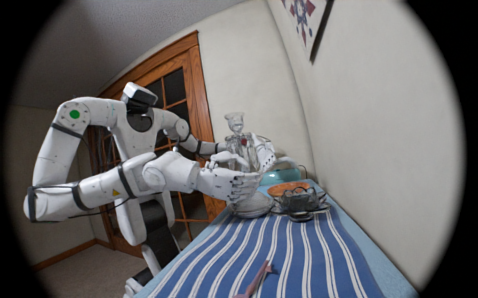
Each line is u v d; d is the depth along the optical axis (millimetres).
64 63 948
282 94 895
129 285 594
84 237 1697
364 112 251
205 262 224
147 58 1200
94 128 1644
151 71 1233
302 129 871
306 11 321
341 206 466
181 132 716
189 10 925
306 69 571
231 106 1005
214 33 1014
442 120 90
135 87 465
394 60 136
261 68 924
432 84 92
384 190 219
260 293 145
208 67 1044
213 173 316
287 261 192
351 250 171
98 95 1508
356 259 152
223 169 324
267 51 901
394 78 148
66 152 302
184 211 1198
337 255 173
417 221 136
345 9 188
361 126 275
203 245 281
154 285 173
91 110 359
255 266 196
